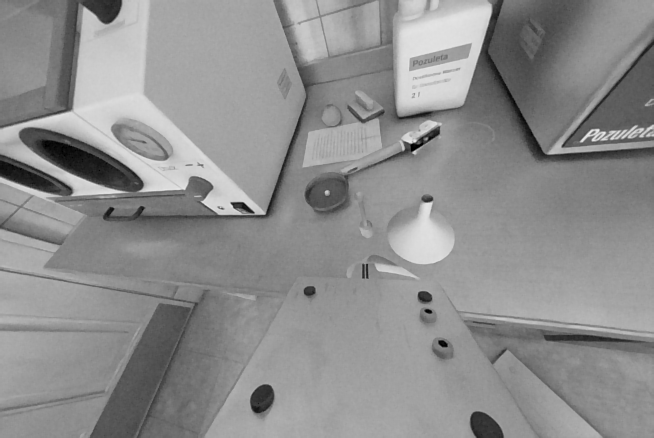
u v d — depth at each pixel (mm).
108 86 216
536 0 327
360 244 329
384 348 68
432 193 345
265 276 341
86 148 281
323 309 88
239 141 334
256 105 378
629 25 201
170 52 231
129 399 1006
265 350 69
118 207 462
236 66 330
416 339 70
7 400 697
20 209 715
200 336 1230
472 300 254
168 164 296
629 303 218
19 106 245
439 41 337
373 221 345
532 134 357
